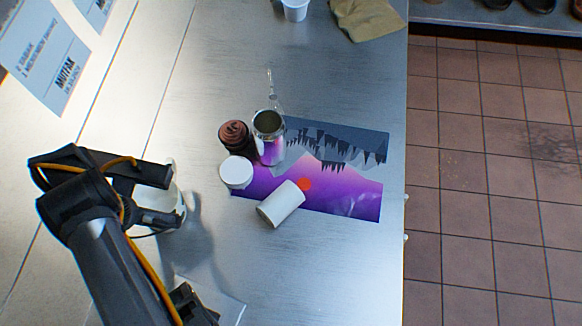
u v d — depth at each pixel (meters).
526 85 2.141
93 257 0.432
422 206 1.843
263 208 0.802
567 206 1.834
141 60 1.046
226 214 0.854
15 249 0.825
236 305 0.760
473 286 1.681
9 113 0.976
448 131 2.019
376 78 1.010
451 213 1.826
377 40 1.066
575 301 1.650
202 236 0.833
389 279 0.789
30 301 0.779
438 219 1.814
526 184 1.885
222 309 0.757
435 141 1.995
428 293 1.671
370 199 0.864
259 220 0.847
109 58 1.050
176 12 1.122
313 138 0.933
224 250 0.819
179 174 0.897
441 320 1.623
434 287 1.681
